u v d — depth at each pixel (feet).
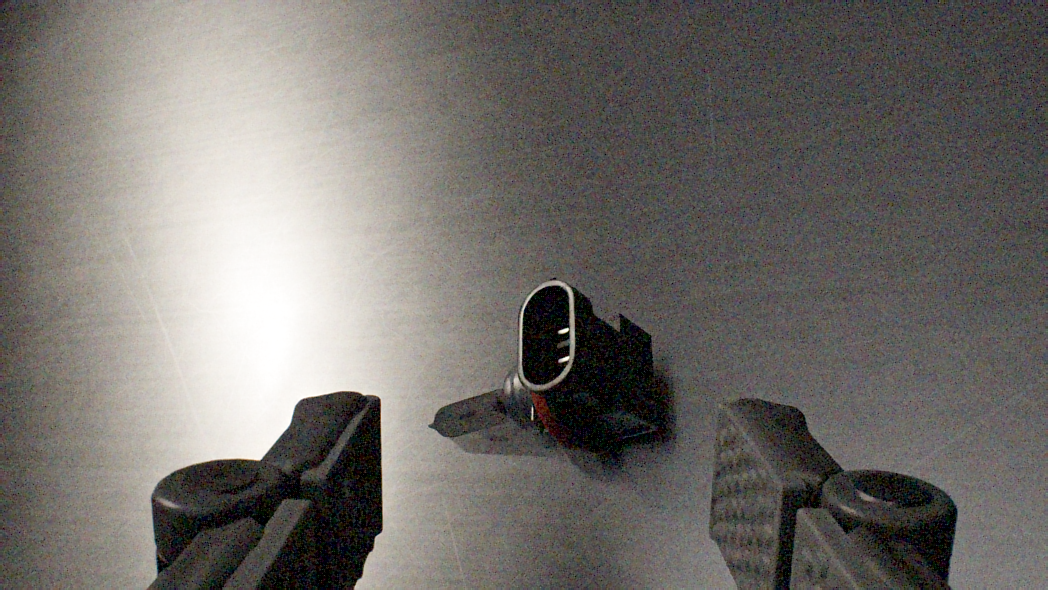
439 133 0.887
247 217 0.931
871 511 0.337
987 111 0.676
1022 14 0.707
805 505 0.369
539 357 0.586
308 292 0.845
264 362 0.821
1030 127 0.657
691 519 0.606
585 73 0.853
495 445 0.690
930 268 0.632
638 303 0.706
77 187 1.075
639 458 0.642
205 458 0.791
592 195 0.777
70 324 0.952
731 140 0.751
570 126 0.826
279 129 0.985
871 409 0.598
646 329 0.692
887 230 0.658
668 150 0.770
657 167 0.766
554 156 0.815
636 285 0.715
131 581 0.754
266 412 0.791
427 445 0.713
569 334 0.552
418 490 0.696
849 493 0.352
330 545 0.374
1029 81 0.676
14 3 1.396
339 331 0.806
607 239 0.748
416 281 0.802
